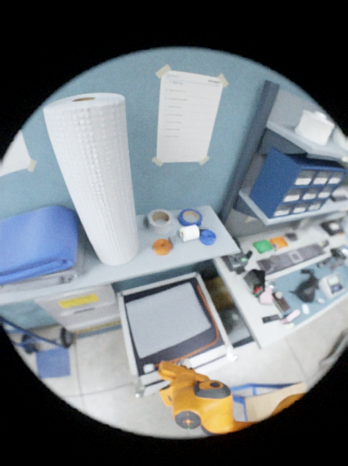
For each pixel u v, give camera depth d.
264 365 1.475
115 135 0.324
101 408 1.133
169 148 0.617
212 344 0.990
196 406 0.390
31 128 0.406
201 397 0.419
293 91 0.555
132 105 0.471
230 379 1.386
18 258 0.443
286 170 0.582
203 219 0.846
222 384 0.456
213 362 0.926
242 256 1.042
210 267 1.582
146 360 0.900
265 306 0.925
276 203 0.658
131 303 1.063
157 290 1.171
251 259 1.126
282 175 0.603
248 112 0.594
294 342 1.627
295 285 1.030
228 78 0.481
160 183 0.723
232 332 1.389
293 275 1.078
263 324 0.859
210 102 0.531
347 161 0.555
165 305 1.099
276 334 0.830
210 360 0.932
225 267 1.063
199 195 0.849
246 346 1.579
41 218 0.529
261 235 1.282
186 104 0.516
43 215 0.537
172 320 1.045
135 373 0.851
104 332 1.501
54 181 0.560
